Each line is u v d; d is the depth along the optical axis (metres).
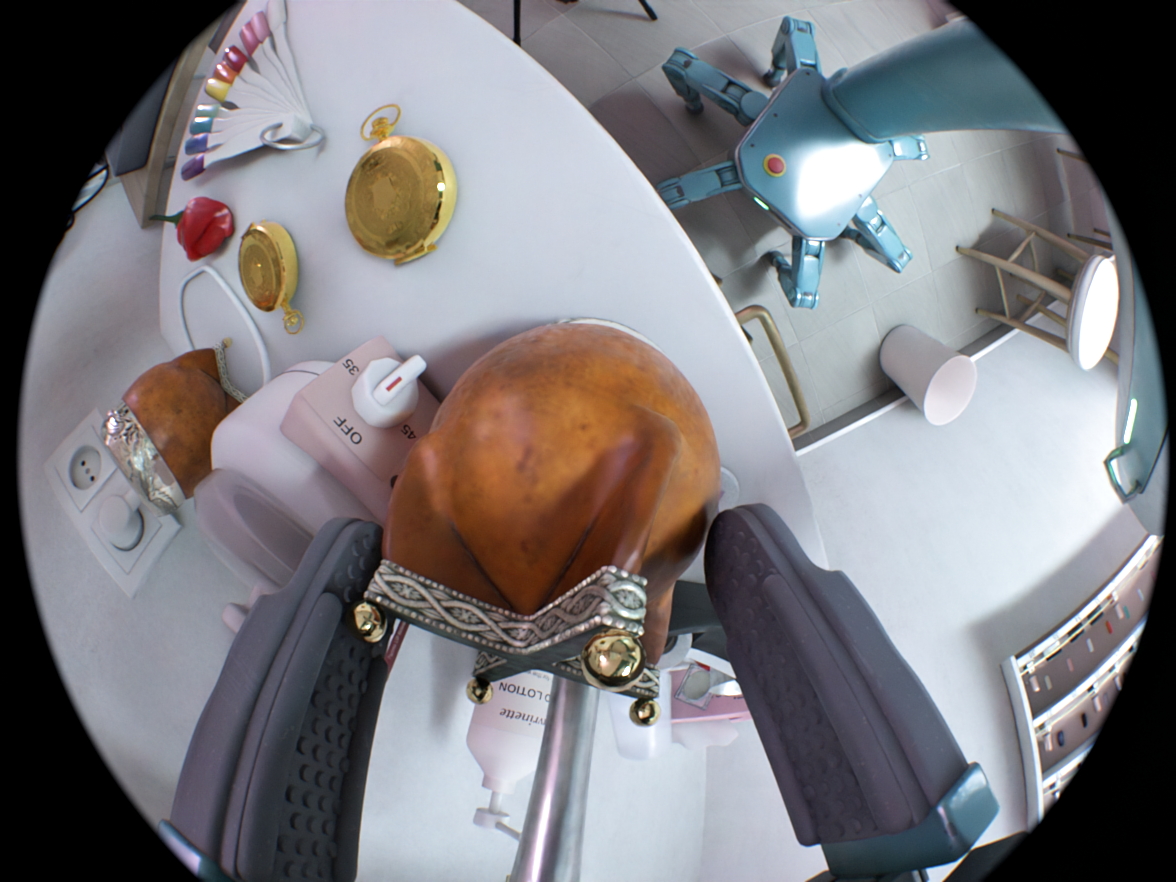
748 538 0.062
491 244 0.102
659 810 0.391
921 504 0.629
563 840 0.060
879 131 0.263
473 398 0.067
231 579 0.160
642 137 0.591
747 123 0.404
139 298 0.099
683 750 0.536
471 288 0.113
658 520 0.064
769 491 0.161
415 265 0.107
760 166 0.427
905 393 0.762
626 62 0.448
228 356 0.140
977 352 0.653
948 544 0.511
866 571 0.652
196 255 0.075
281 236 0.087
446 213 0.088
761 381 0.124
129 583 0.069
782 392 1.005
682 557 0.073
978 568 0.413
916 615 0.484
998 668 0.248
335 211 0.090
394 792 0.172
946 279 0.601
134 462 0.061
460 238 0.101
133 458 0.061
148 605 0.082
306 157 0.070
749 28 0.309
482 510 0.062
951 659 0.355
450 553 0.063
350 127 0.066
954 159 0.334
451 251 0.104
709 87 0.352
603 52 0.431
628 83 0.491
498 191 0.089
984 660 0.288
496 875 0.166
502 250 0.103
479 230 0.099
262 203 0.080
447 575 0.060
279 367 0.144
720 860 0.345
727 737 0.313
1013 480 0.417
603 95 0.520
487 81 0.061
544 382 0.064
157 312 0.124
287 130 0.052
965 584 0.423
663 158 0.622
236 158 0.058
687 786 0.482
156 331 0.125
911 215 0.528
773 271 0.768
